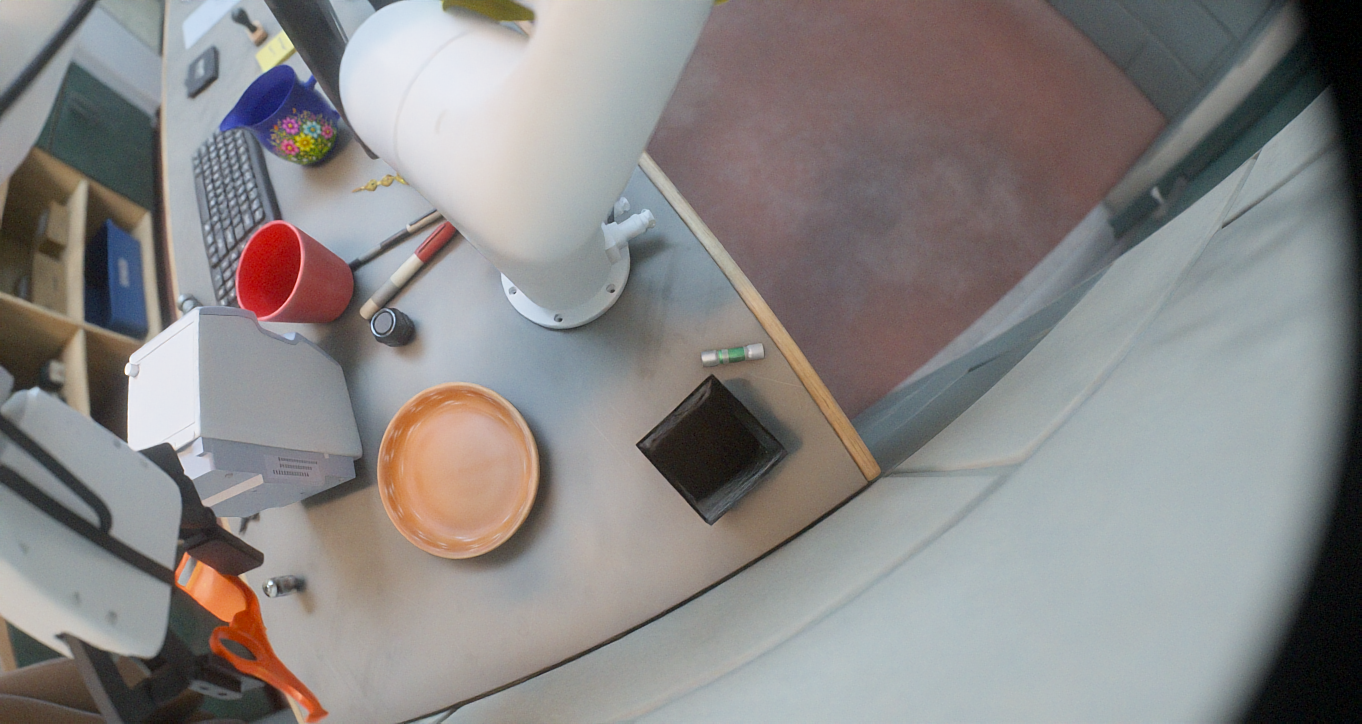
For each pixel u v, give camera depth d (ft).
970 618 0.389
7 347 4.297
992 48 4.472
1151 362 0.499
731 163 4.938
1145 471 0.333
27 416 0.476
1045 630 0.281
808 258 4.464
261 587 1.675
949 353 3.861
